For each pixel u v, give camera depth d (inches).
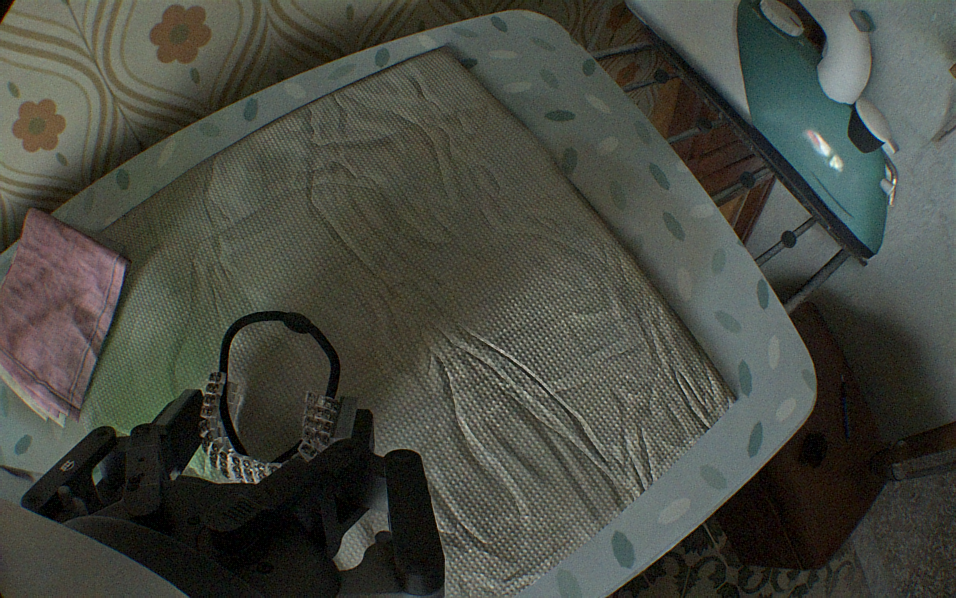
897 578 42.13
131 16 8.83
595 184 10.94
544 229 10.27
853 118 9.74
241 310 8.88
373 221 9.82
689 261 10.60
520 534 8.16
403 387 8.83
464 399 8.90
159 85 11.50
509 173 10.63
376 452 8.38
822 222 11.94
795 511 28.86
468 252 9.90
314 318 9.04
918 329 29.69
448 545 7.96
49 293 7.75
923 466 48.39
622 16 20.70
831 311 38.94
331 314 9.11
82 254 7.95
